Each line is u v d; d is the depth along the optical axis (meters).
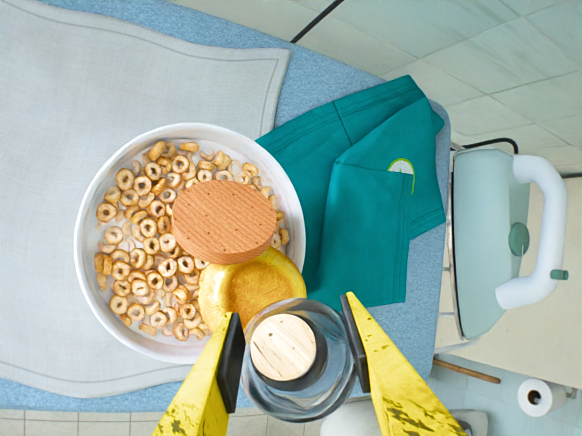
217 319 0.250
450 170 1.071
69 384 0.281
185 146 0.277
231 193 0.270
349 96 0.417
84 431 1.021
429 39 0.452
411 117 0.443
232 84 0.355
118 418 1.071
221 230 0.245
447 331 1.197
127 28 0.311
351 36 0.473
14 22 0.266
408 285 0.452
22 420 0.941
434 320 0.473
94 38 0.298
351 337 0.097
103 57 0.302
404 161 0.438
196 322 0.279
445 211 0.487
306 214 0.387
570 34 0.376
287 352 0.091
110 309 0.254
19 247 0.270
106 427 1.052
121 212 0.259
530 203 1.013
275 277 0.269
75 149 0.291
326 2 0.408
